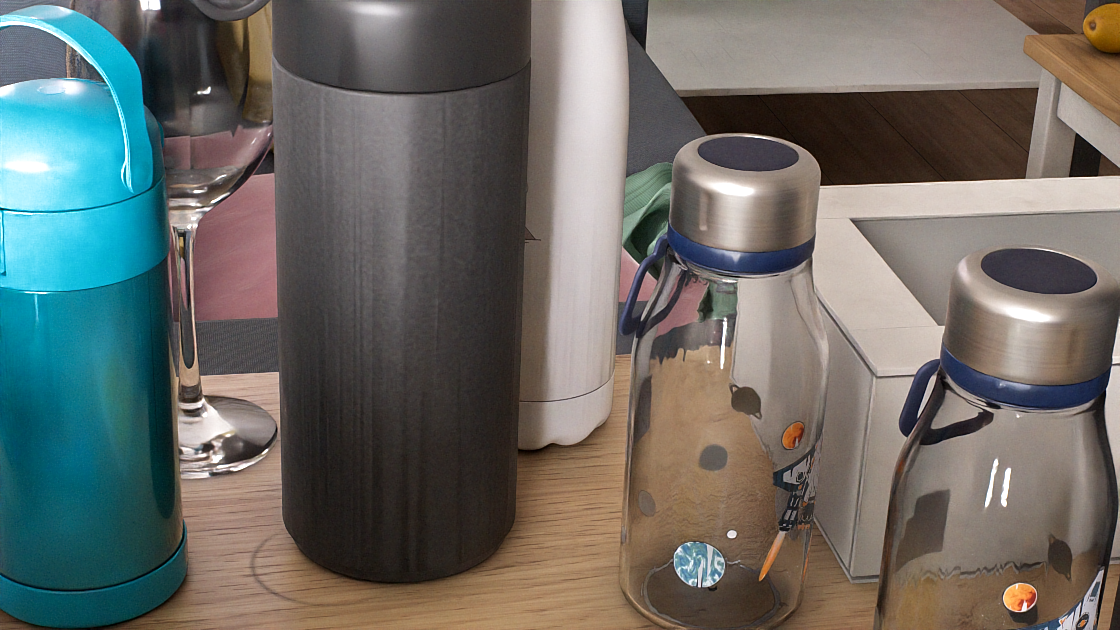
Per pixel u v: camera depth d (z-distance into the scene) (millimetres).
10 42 1207
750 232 637
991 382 566
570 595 721
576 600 718
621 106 766
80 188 622
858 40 3106
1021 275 570
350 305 673
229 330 1272
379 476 699
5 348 643
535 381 795
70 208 623
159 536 692
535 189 760
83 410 653
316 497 713
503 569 735
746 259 641
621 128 770
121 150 628
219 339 1260
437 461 700
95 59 616
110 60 620
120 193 631
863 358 711
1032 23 4056
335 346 682
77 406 651
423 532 710
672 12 3203
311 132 654
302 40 644
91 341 643
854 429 723
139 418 666
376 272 666
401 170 650
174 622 695
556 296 780
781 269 646
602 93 754
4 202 621
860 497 720
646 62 2329
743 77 2917
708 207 638
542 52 740
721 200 635
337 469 703
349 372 684
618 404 857
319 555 723
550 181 759
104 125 628
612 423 841
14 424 655
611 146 767
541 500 781
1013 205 844
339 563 719
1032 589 580
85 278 633
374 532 709
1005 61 3039
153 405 670
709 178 636
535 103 746
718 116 3461
